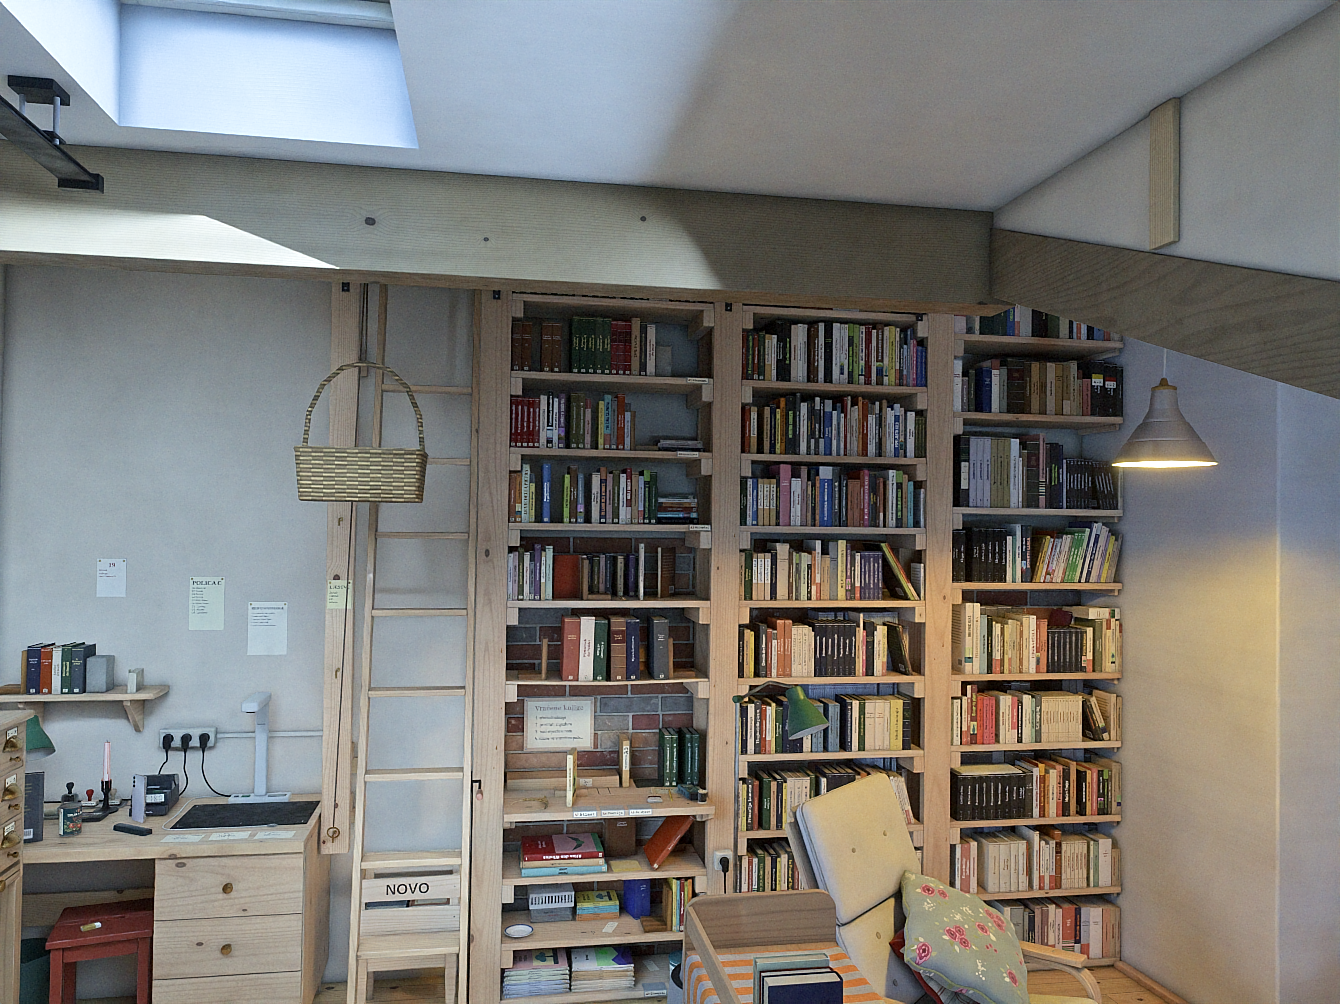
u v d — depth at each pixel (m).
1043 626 4.169
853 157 1.962
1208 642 3.765
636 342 3.893
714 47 1.515
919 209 2.256
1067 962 3.028
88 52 1.711
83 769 3.802
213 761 3.884
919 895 3.064
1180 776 3.892
